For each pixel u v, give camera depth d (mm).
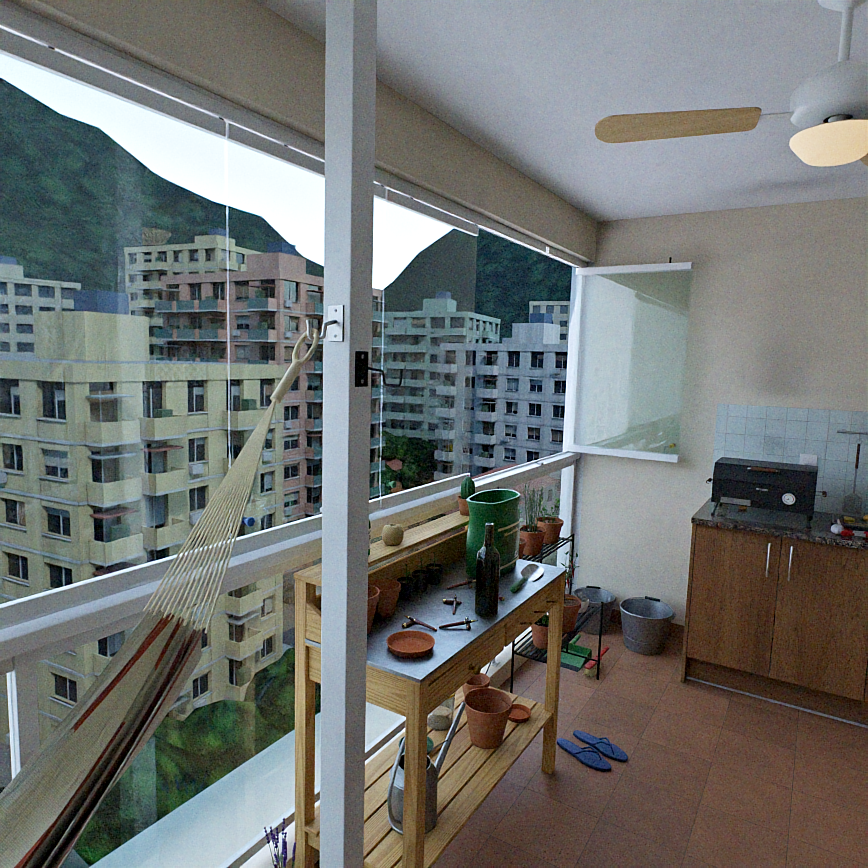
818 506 3405
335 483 1430
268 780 2469
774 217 3410
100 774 950
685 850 2172
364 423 1441
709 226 3585
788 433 3452
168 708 1039
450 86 2047
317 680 1815
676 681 3338
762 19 1603
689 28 1656
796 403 3427
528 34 1709
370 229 1401
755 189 3120
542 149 2625
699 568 3232
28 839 920
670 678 3368
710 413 3663
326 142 1363
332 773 1511
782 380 3454
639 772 2582
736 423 3587
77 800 911
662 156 2670
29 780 945
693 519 3190
